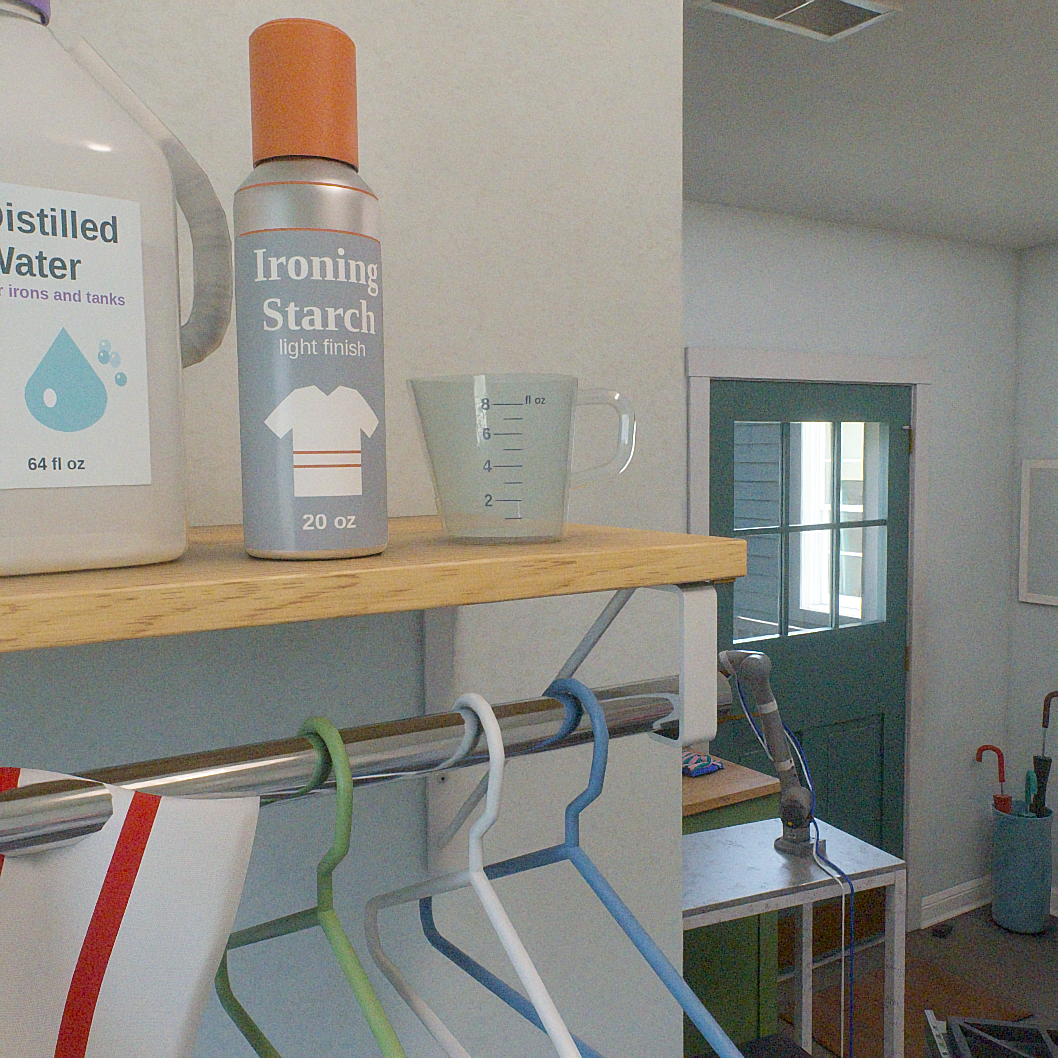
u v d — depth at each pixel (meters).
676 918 0.944
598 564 0.498
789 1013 3.418
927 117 2.444
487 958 0.839
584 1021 0.895
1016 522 4.198
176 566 0.450
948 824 4.113
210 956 0.406
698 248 3.262
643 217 0.876
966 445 4.029
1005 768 4.292
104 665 0.670
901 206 3.354
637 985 0.924
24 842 0.378
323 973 0.764
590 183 0.846
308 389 0.458
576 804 0.514
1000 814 3.990
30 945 0.388
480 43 0.786
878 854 2.534
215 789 0.413
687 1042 2.882
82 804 0.387
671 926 0.942
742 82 2.190
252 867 0.730
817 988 3.593
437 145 0.772
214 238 0.512
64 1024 0.395
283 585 0.416
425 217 0.770
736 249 3.345
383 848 0.784
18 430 0.412
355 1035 0.781
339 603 0.429
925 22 1.894
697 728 0.542
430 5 0.762
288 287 0.454
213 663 0.707
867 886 2.446
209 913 0.403
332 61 0.462
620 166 0.861
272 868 0.738
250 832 0.412
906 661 3.916
